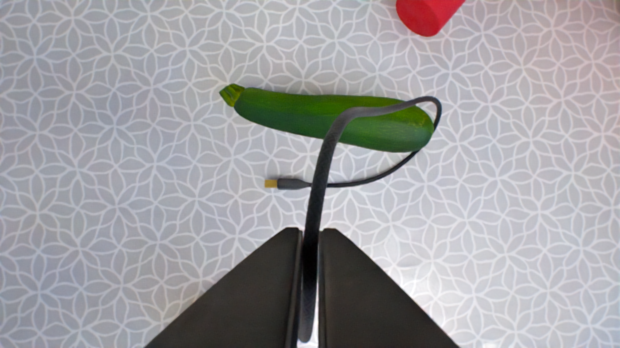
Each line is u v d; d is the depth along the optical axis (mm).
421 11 348
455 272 370
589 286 373
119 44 377
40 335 354
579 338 368
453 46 388
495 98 385
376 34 386
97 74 374
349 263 96
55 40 376
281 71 380
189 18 382
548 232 376
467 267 371
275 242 107
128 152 369
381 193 374
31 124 369
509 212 376
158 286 361
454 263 371
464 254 372
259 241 367
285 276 90
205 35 381
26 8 376
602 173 382
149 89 375
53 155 367
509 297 370
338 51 384
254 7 384
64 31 377
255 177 371
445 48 387
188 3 382
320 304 81
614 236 378
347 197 372
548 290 372
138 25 379
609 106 388
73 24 377
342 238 110
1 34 374
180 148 371
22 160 366
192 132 373
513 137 382
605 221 379
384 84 383
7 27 375
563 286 372
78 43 376
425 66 385
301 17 385
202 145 372
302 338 135
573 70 390
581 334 368
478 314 368
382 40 386
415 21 367
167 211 366
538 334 367
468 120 382
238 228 367
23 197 363
